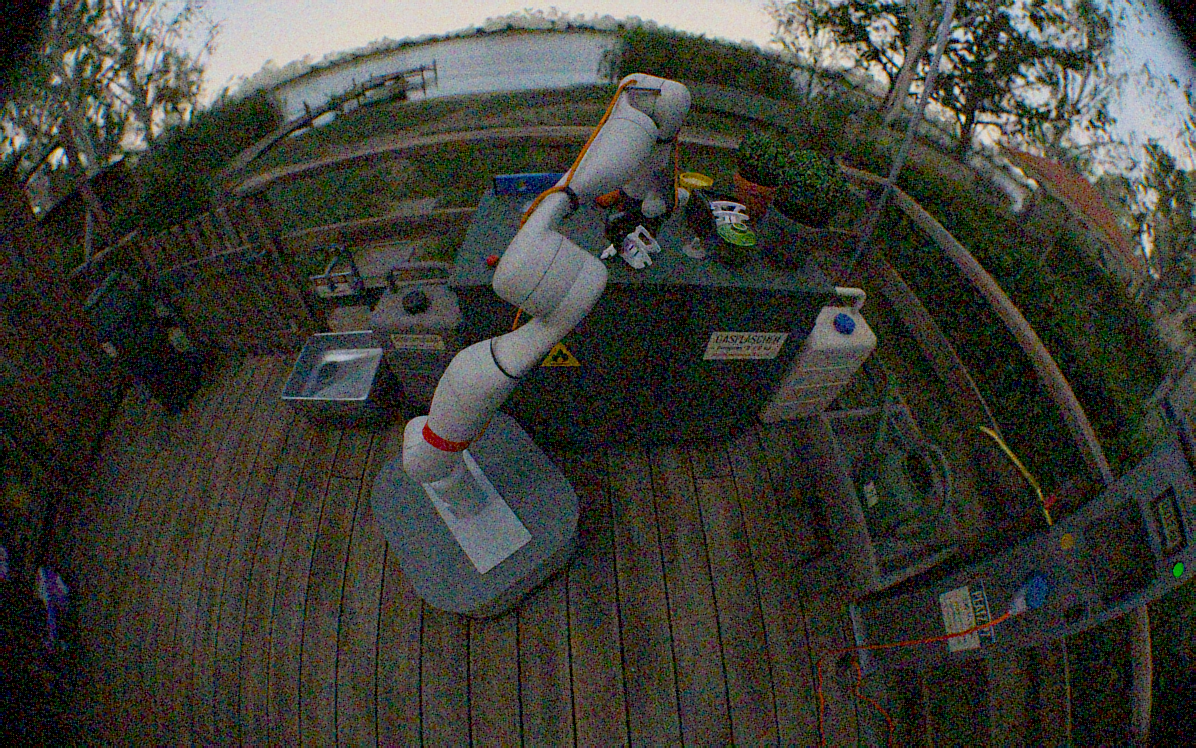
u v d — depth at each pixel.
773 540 1.108
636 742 0.702
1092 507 0.247
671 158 4.395
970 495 1.643
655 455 1.301
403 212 3.385
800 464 1.082
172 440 1.068
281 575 0.867
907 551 0.780
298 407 1.111
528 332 0.443
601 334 0.848
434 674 0.783
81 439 0.711
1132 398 0.577
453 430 0.510
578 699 0.785
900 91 3.751
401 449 1.242
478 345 0.475
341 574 0.925
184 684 0.441
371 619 0.855
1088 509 0.256
